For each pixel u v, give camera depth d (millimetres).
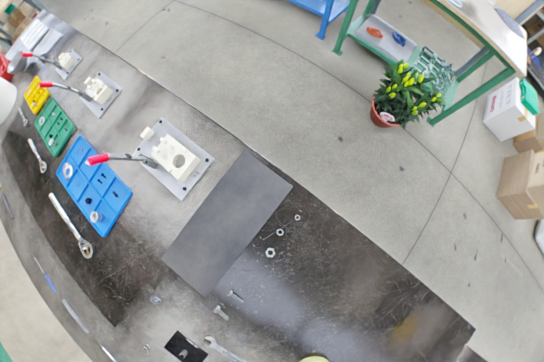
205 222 424
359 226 1262
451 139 1325
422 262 1226
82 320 400
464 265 1214
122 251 422
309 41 1425
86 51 498
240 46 1424
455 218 1256
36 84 483
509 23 578
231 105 1362
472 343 1129
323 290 410
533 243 1208
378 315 401
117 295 410
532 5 446
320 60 1401
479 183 1283
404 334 393
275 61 1402
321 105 1355
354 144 1322
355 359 389
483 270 1202
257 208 426
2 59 462
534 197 947
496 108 1199
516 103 980
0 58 499
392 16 1474
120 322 402
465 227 1246
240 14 1471
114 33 1493
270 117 1348
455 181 1287
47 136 460
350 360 389
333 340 396
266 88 1374
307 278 414
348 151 1317
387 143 1322
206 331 401
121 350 393
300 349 395
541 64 1246
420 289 405
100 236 427
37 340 302
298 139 1328
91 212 431
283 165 1310
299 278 414
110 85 466
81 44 504
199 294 411
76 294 409
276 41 1426
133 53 1446
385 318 400
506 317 1138
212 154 445
